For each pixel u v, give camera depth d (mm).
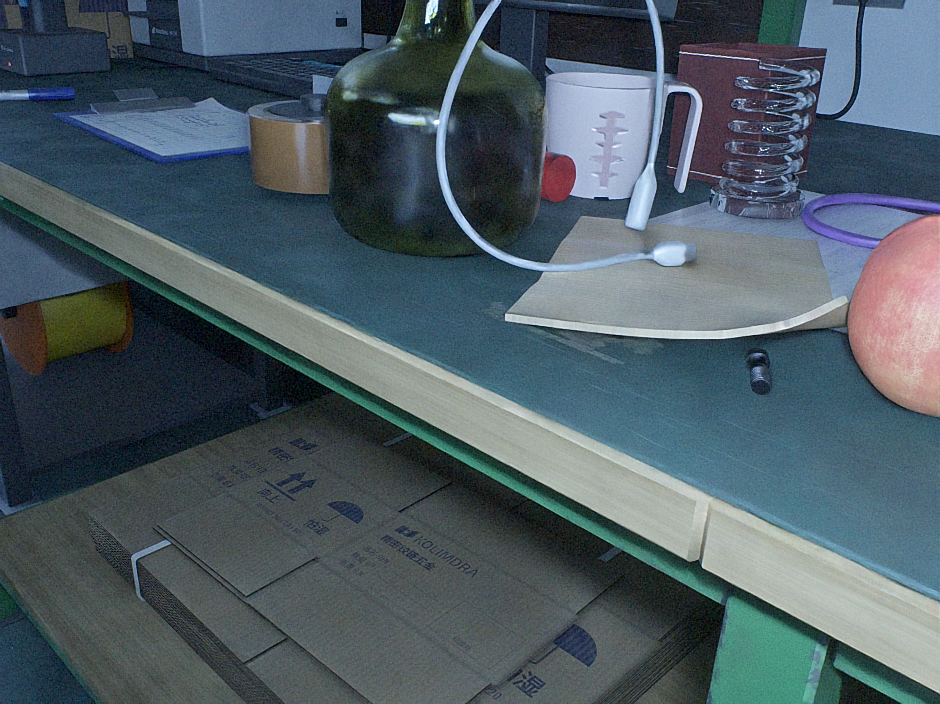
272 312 460
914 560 263
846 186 708
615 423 334
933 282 314
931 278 314
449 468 1365
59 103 926
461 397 371
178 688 1034
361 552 1155
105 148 737
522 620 1049
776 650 329
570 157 629
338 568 1124
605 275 471
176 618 1095
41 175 647
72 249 1413
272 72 1051
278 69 1079
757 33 1016
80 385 1804
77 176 648
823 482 301
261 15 1196
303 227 551
